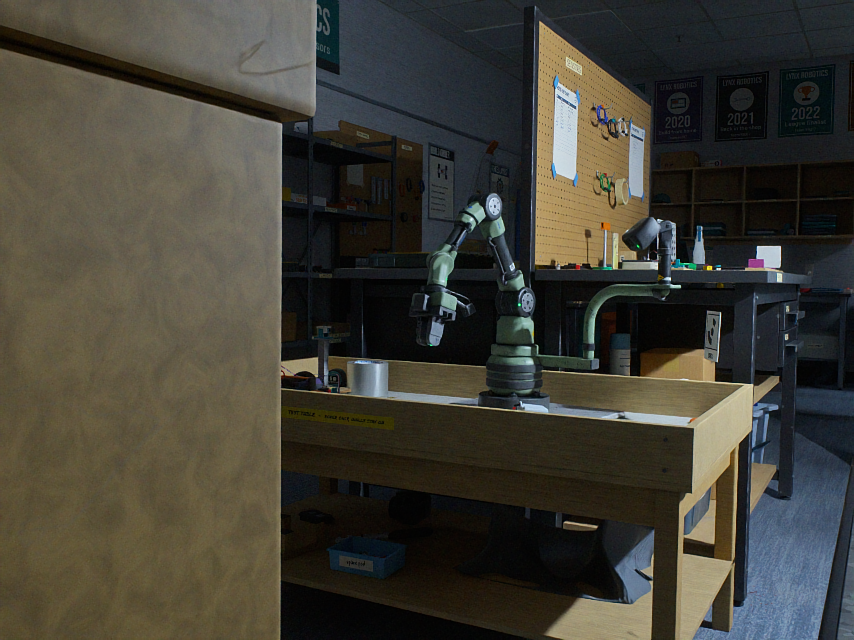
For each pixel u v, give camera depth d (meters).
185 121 0.084
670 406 2.161
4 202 0.067
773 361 2.909
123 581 0.079
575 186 2.758
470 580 1.903
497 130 7.983
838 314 7.413
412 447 1.711
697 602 1.785
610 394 2.238
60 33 0.069
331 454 1.860
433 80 6.841
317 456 1.879
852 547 0.200
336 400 1.800
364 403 1.765
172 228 0.083
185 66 0.081
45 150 0.070
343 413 1.792
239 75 0.088
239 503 0.093
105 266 0.076
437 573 1.946
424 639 2.004
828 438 4.701
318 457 1.877
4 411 0.068
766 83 7.625
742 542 2.211
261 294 0.095
